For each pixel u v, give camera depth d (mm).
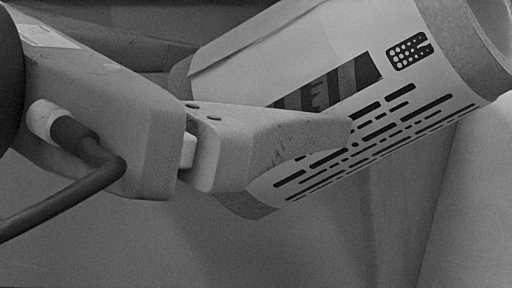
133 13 576
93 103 413
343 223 617
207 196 619
